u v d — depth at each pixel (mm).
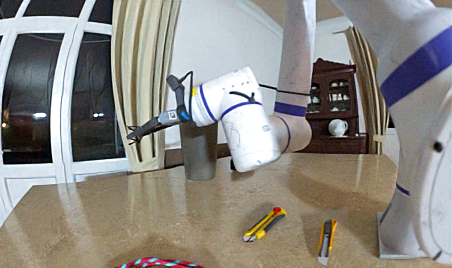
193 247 289
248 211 457
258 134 302
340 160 966
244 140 303
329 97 2602
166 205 495
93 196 473
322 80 2673
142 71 1140
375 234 218
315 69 2724
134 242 275
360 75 2391
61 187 471
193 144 757
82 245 203
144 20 1208
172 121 377
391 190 378
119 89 1107
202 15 1782
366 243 205
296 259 229
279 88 388
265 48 2835
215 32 1939
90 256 182
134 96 1214
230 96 338
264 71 2744
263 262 236
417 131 78
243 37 2364
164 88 1229
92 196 471
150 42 1139
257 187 663
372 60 2166
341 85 2471
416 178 64
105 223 322
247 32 2452
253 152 293
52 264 102
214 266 232
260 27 2774
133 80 1201
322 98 2695
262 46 2761
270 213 410
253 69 2505
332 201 439
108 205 431
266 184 691
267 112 2743
